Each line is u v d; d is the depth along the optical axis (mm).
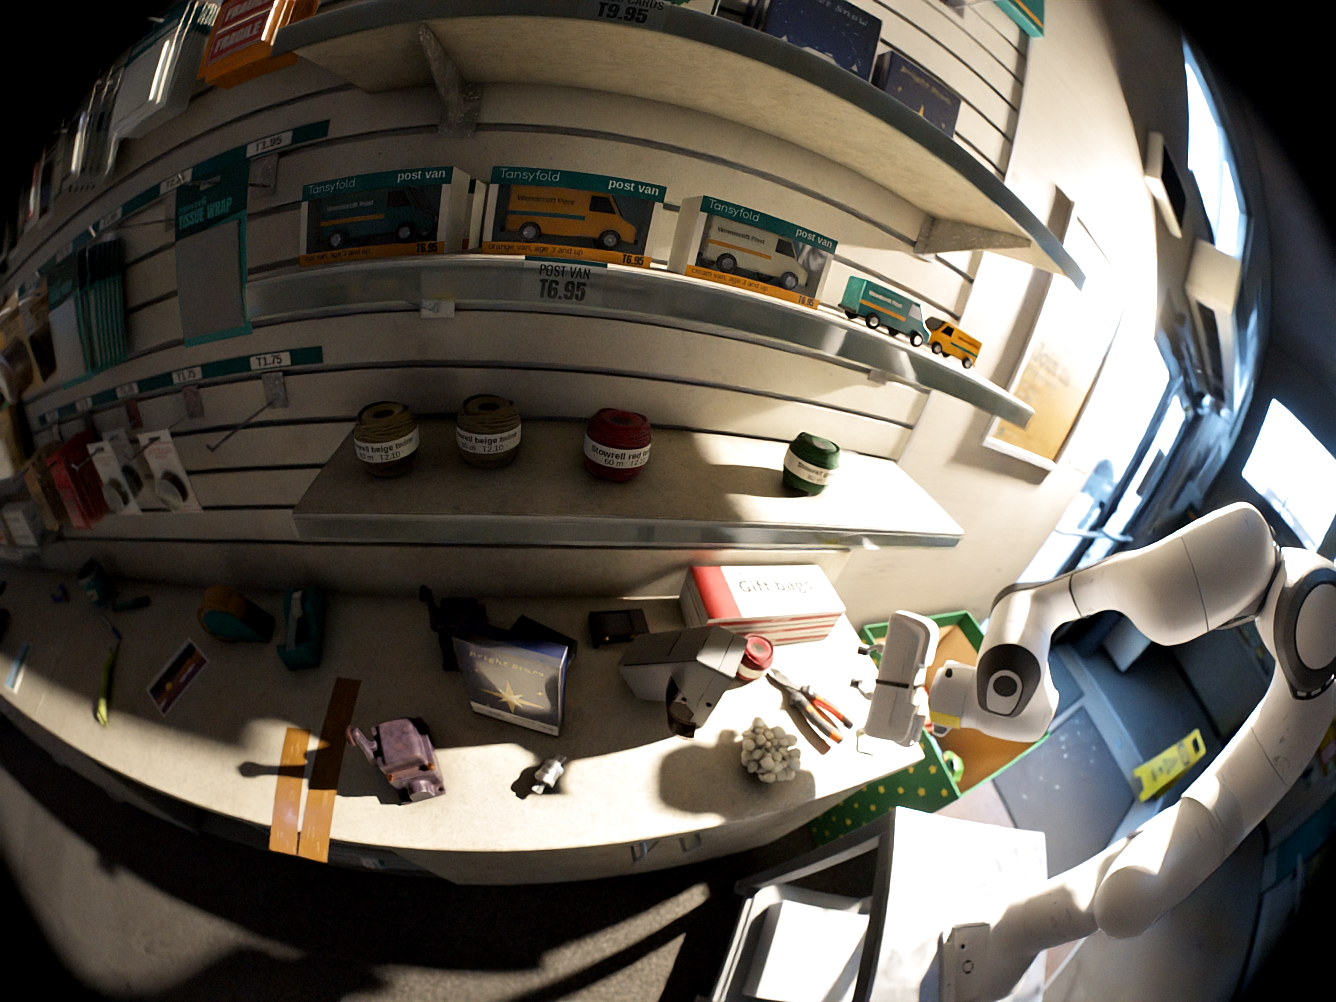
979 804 1365
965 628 1297
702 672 552
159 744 299
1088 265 501
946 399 697
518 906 915
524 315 460
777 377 591
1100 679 2168
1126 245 449
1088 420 833
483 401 428
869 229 451
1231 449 1859
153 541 444
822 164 383
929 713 500
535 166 341
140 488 336
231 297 234
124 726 268
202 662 444
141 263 176
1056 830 1207
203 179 131
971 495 907
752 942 791
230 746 376
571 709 621
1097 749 1612
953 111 284
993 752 1093
